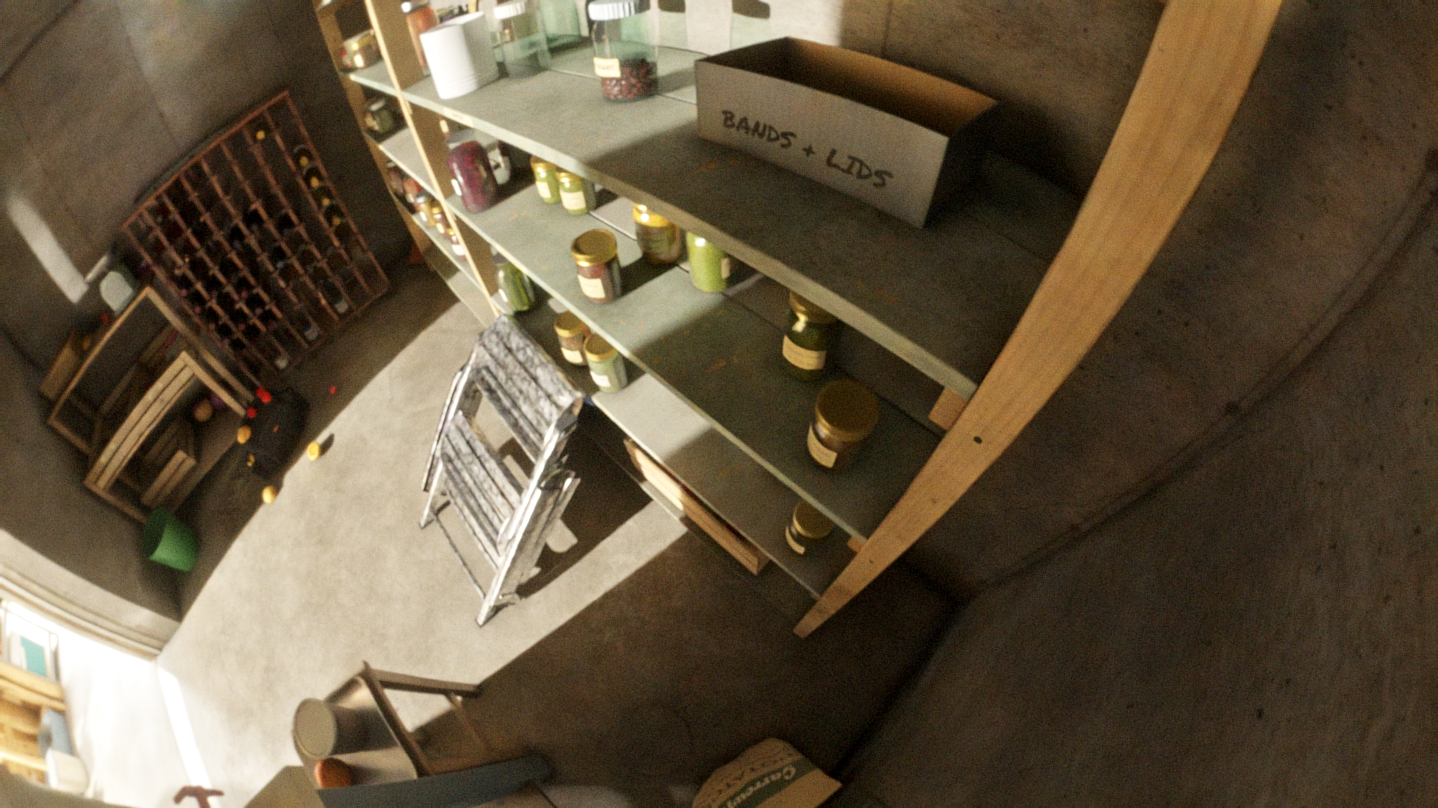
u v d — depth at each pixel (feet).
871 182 1.165
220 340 4.383
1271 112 0.649
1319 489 0.669
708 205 1.211
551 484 3.411
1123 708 1.036
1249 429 1.188
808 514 2.485
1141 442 1.774
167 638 2.973
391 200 6.317
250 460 4.287
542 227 2.798
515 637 3.882
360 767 1.802
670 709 3.591
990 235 1.173
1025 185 1.366
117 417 3.124
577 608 4.077
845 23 1.551
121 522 2.836
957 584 3.883
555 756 3.288
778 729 3.500
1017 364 0.772
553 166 2.717
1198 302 1.237
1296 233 0.782
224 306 4.282
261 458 4.391
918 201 1.109
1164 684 0.928
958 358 0.921
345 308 6.094
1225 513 1.122
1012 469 2.567
